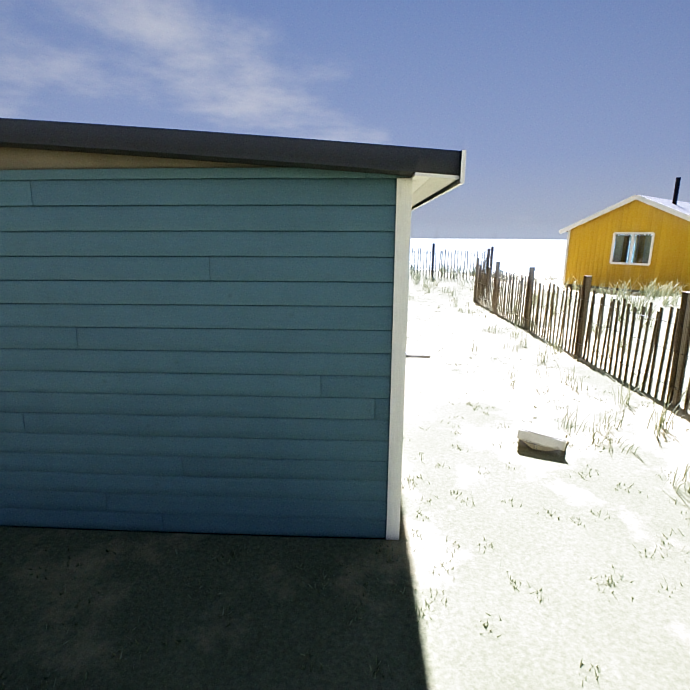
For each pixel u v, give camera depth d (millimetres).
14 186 2204
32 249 2271
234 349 2355
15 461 2568
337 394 2393
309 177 2138
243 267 2256
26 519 2657
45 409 2479
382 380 2371
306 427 2448
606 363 5570
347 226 2187
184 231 2228
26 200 2214
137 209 2210
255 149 1976
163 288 2296
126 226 2226
